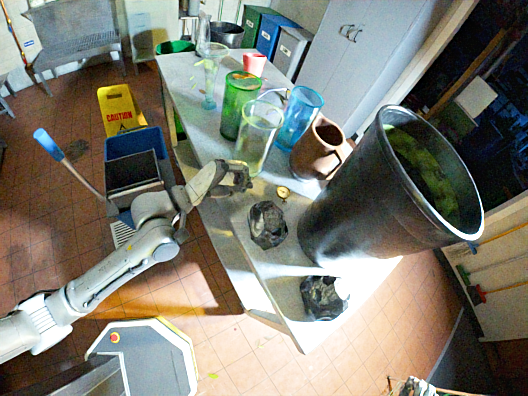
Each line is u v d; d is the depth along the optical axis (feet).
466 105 7.219
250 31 8.037
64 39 4.812
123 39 6.333
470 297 4.230
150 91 6.209
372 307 4.175
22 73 4.506
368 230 0.897
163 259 1.055
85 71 6.124
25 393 0.553
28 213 3.225
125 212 2.817
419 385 0.670
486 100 6.213
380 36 3.942
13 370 1.508
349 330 3.788
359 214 0.915
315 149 1.621
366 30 4.167
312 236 1.414
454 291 4.906
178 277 3.660
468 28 10.601
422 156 1.128
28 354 1.858
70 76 5.810
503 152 9.645
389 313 4.159
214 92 2.453
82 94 5.464
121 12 5.405
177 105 2.178
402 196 0.667
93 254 3.374
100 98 3.233
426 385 0.674
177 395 2.002
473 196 0.801
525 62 6.963
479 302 3.936
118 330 2.274
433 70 22.219
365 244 0.967
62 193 3.754
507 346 2.950
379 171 0.753
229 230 3.776
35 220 3.225
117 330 2.269
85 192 3.955
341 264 1.349
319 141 1.548
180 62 2.693
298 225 1.702
